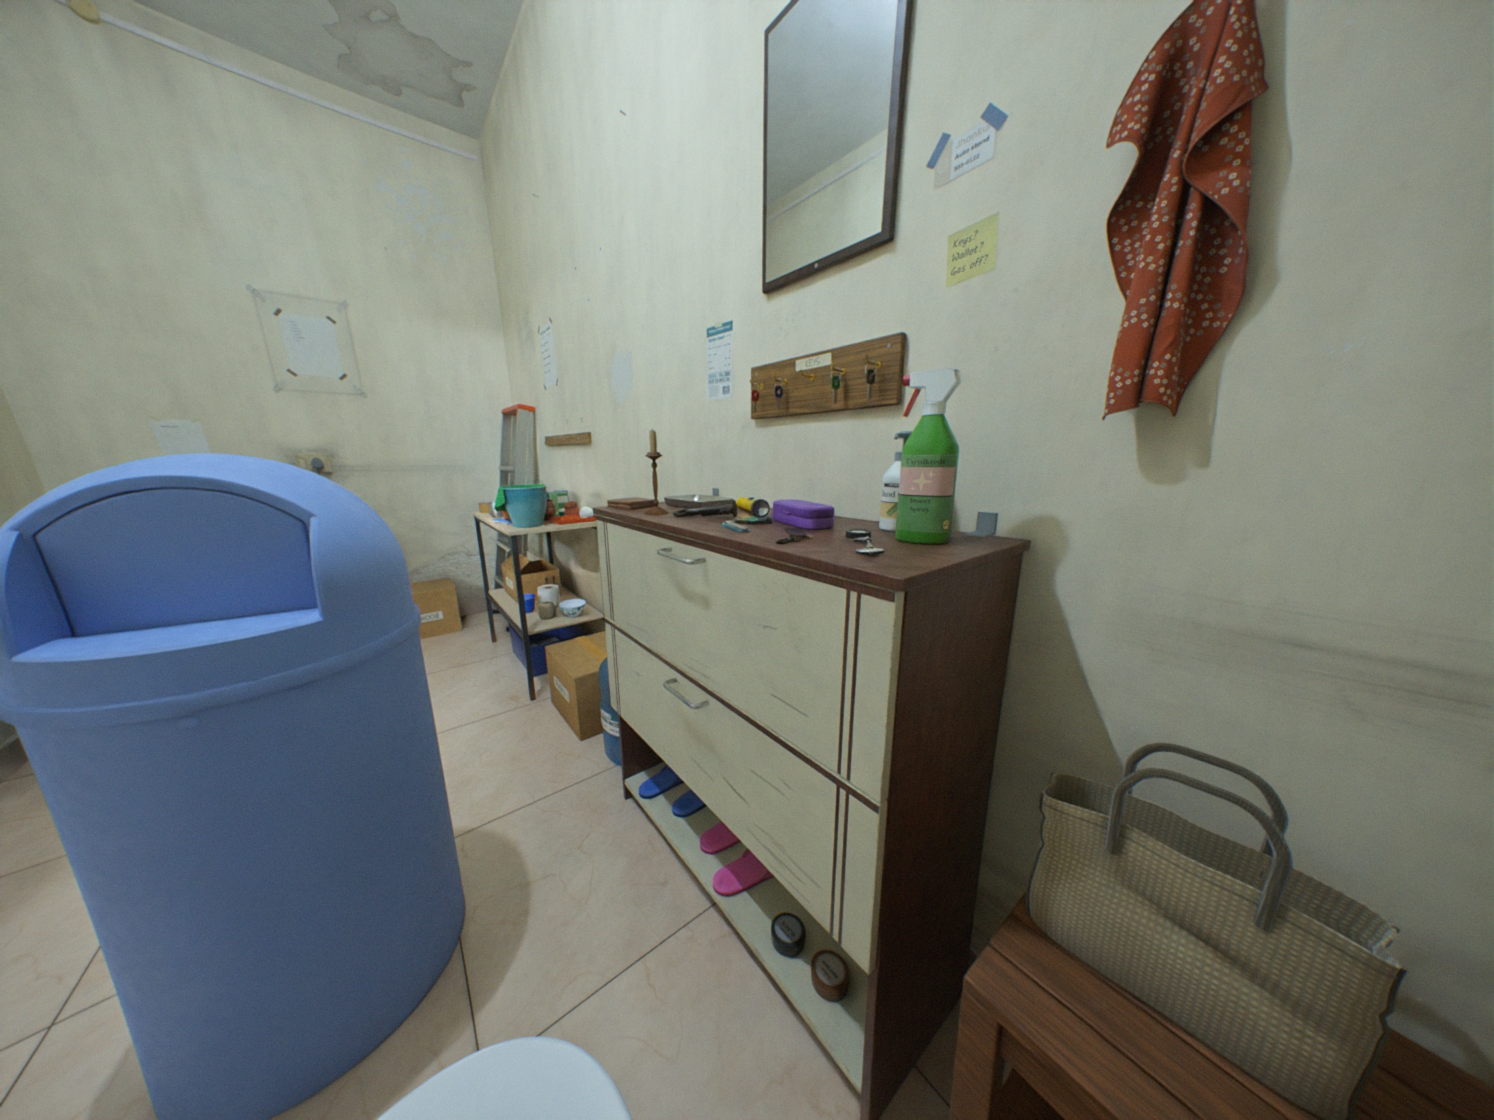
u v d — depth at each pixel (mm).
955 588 605
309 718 714
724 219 1170
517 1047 495
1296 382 506
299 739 708
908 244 809
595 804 1421
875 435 914
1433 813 488
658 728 1109
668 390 1498
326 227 2422
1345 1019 427
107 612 662
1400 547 475
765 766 780
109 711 602
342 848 772
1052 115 634
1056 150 635
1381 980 412
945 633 611
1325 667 520
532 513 1901
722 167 1148
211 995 720
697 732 955
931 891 738
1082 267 629
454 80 2314
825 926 717
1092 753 701
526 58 1995
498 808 1413
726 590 795
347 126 2413
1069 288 642
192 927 691
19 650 600
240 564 709
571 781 1522
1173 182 525
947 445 648
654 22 1278
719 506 1007
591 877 1178
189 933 692
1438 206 441
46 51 1938
